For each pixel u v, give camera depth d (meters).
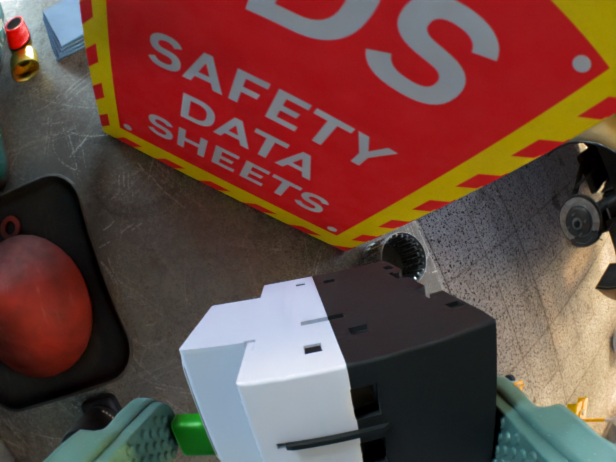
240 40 0.160
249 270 0.315
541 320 1.578
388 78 0.151
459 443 0.059
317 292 0.118
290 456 0.058
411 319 0.074
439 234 1.489
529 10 0.095
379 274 0.126
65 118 0.294
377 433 0.057
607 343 1.803
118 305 0.265
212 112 0.220
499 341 1.435
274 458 0.058
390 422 0.059
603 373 1.706
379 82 0.155
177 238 0.301
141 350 0.260
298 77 0.170
